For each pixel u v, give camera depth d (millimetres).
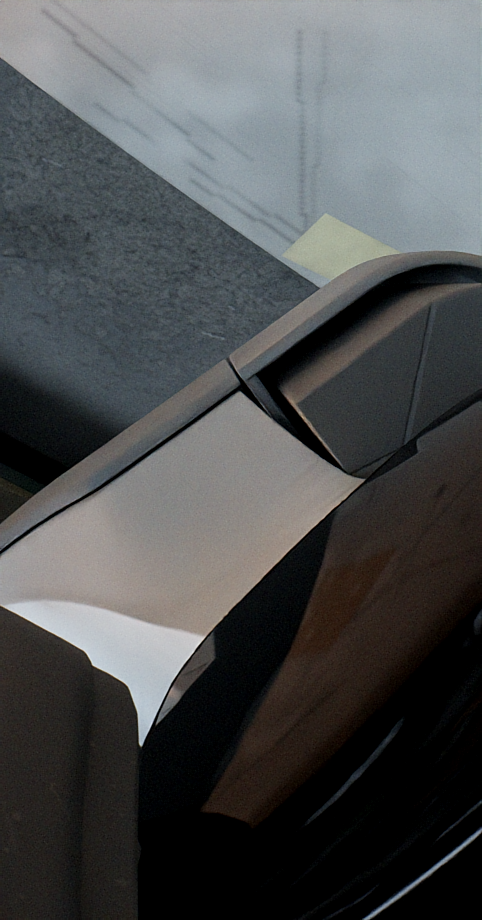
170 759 62
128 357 1643
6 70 1230
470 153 291
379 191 299
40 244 1449
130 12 252
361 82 272
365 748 59
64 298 1535
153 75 266
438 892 51
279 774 57
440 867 52
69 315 1564
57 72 263
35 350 1626
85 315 1565
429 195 302
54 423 1782
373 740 59
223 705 67
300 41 262
